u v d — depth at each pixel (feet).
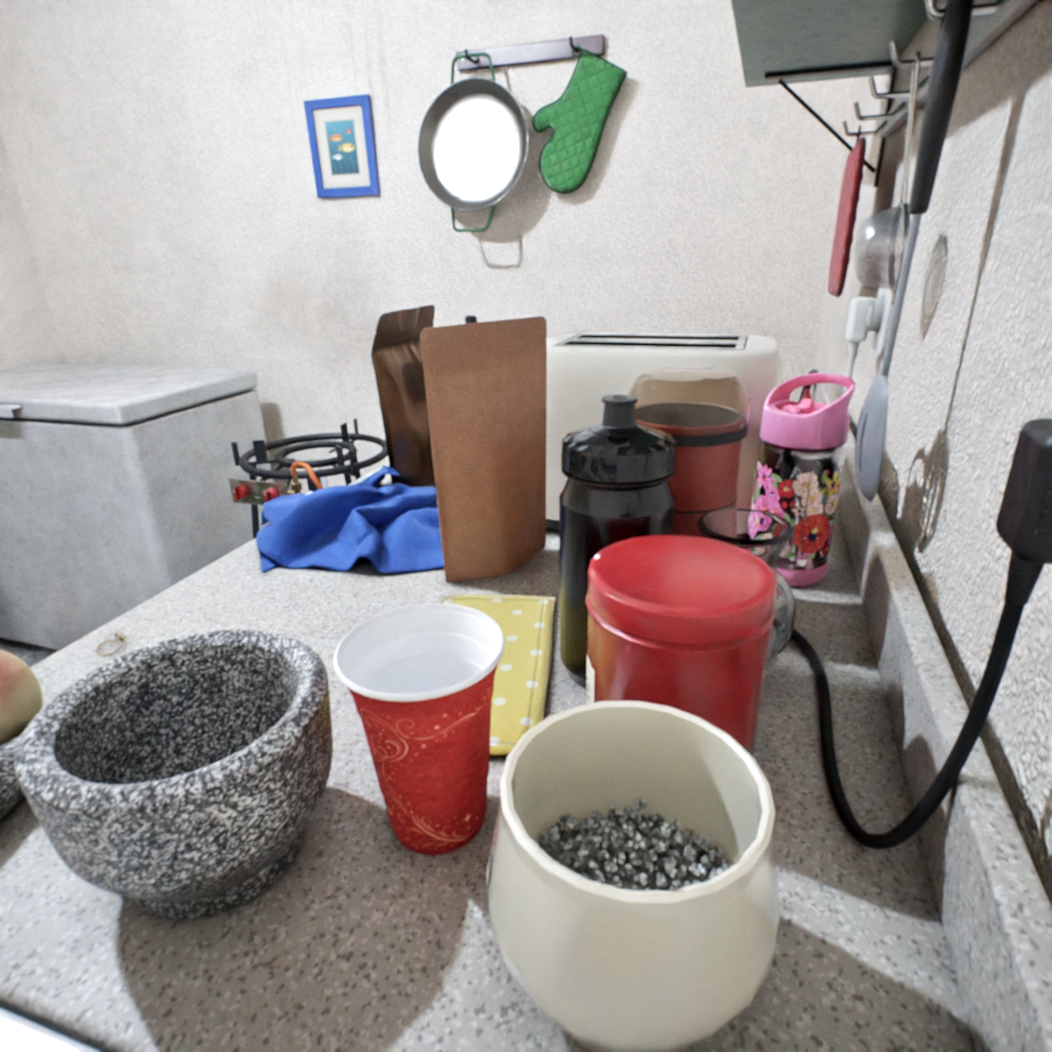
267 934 0.990
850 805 1.189
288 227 6.655
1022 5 1.316
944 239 1.844
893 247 1.980
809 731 1.371
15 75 6.980
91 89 6.768
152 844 0.862
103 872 0.884
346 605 1.906
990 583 1.247
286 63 6.064
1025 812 1.011
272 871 1.056
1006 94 1.453
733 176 5.302
